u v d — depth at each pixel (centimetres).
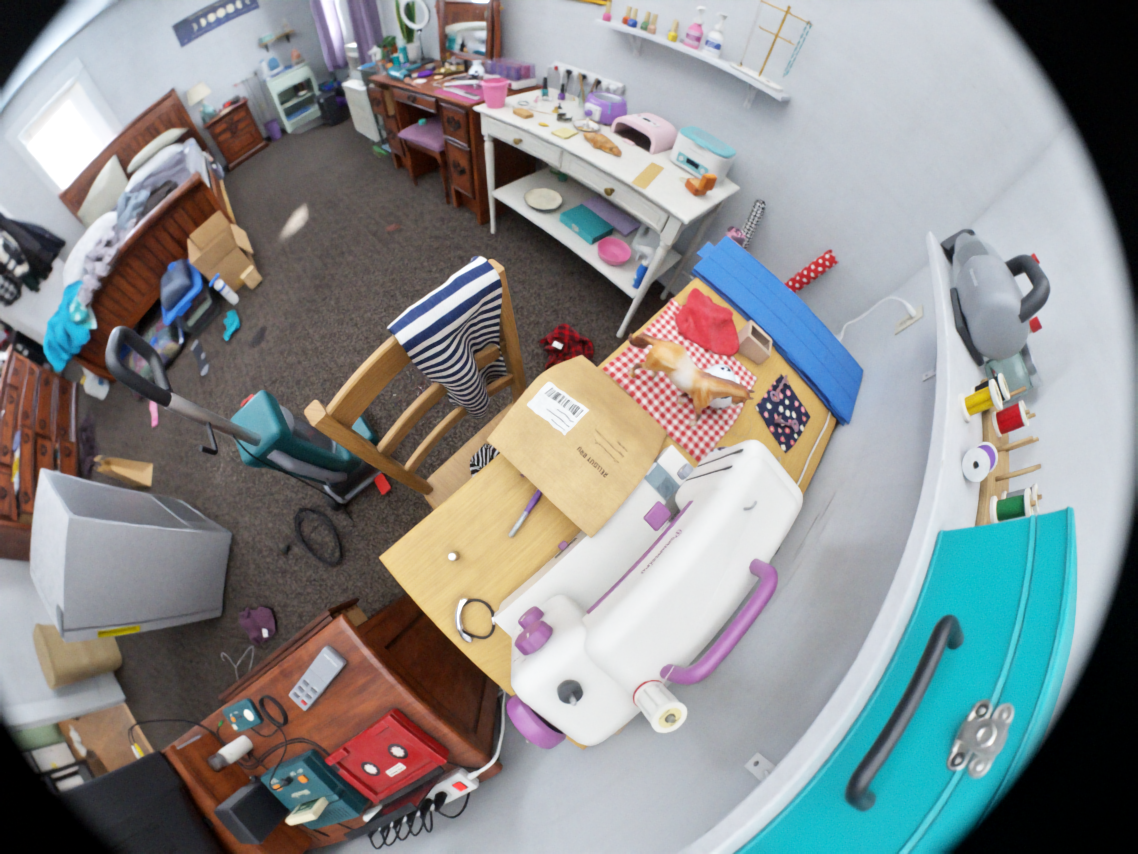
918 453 31.5
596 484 45.3
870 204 58.2
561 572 42.9
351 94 177.7
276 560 112.2
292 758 34.1
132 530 57.6
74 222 99.8
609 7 60.7
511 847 22.9
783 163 74.7
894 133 36.6
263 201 189.9
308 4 134.9
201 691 79.7
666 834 15.9
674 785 23.1
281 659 51.2
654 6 57.0
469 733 49.7
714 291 71.1
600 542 44.4
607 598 28.8
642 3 58.1
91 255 80.9
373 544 118.8
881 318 68.9
